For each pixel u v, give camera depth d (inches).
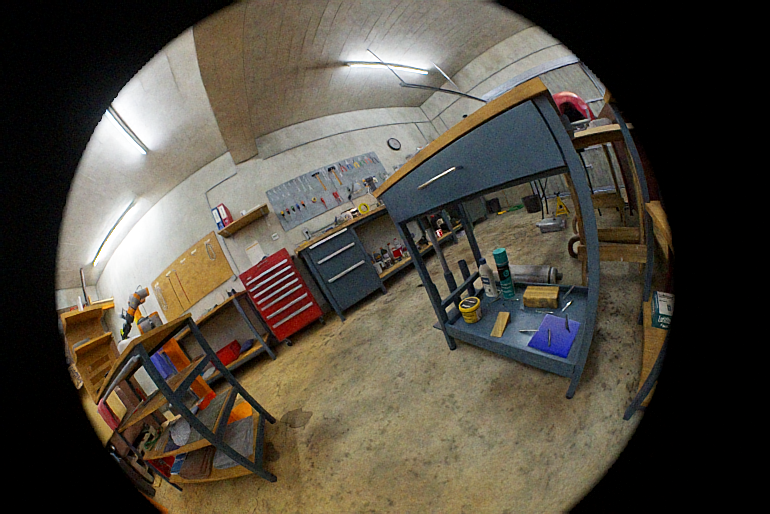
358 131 102.00
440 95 95.49
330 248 74.96
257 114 61.68
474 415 19.40
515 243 59.12
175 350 32.21
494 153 10.28
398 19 20.87
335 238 75.44
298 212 93.29
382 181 108.97
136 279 56.81
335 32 26.71
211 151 64.62
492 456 12.20
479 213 110.61
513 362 22.98
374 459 19.75
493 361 25.92
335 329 75.26
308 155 92.79
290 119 80.68
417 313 55.45
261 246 88.17
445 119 110.37
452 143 12.84
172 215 66.19
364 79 67.75
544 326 18.54
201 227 74.82
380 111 106.49
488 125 9.00
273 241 90.25
